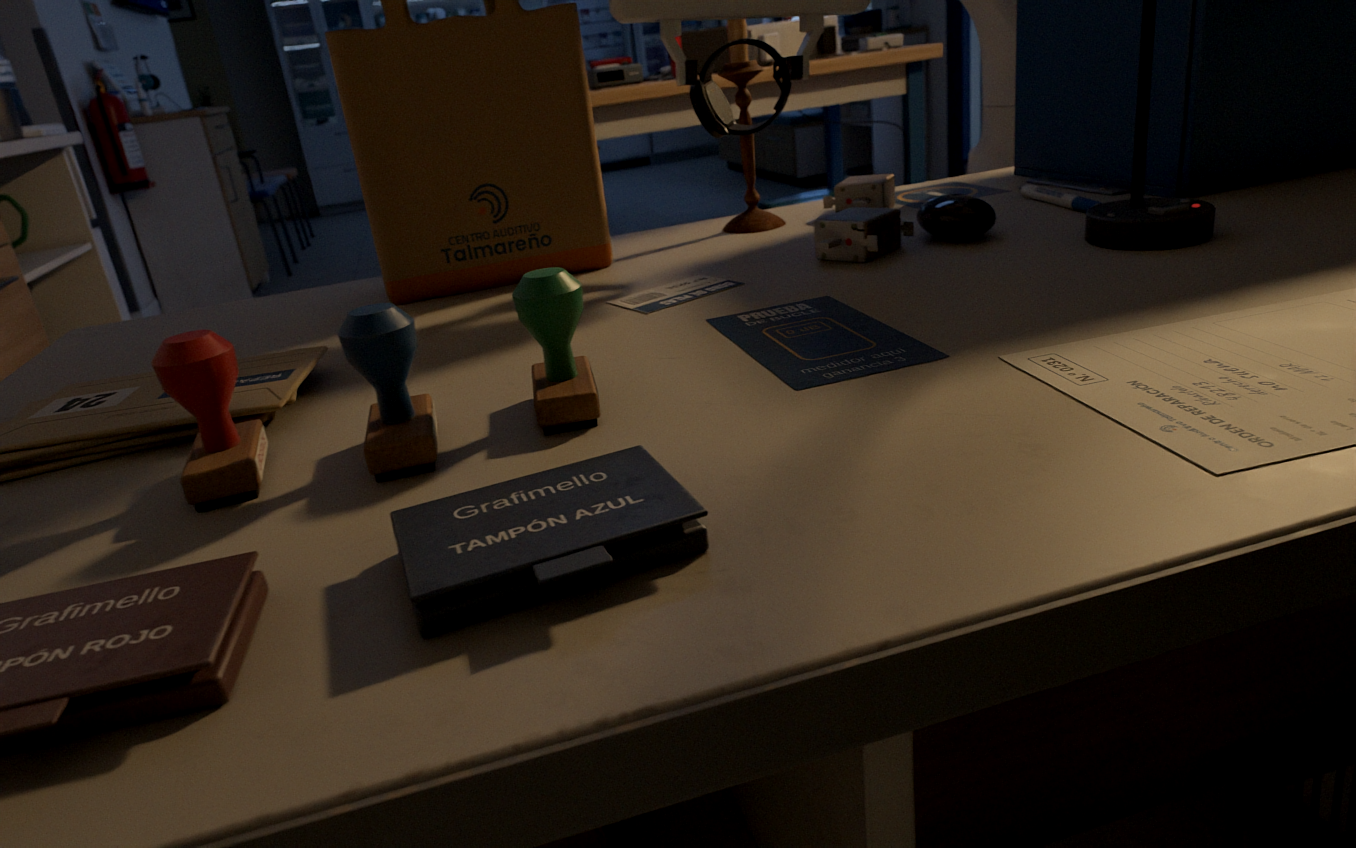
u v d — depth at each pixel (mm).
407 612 306
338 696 268
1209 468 328
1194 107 714
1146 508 310
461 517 328
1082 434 368
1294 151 752
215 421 415
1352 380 382
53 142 2285
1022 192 830
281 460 450
